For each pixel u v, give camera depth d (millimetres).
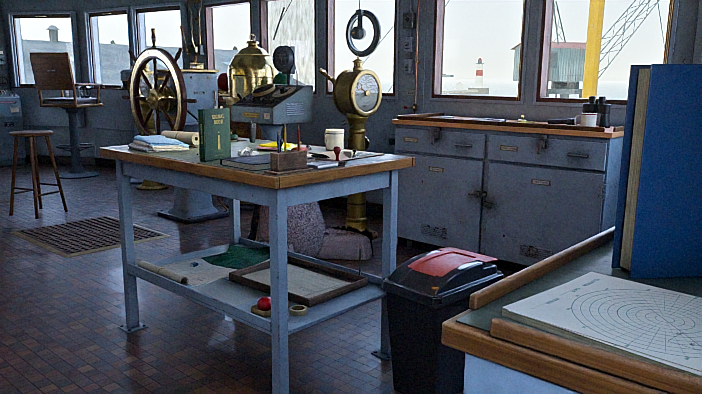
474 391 679
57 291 3382
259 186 1996
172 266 2871
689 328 650
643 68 834
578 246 940
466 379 685
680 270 848
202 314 3065
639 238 831
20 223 4940
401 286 2171
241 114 4358
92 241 4374
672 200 826
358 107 4312
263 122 4206
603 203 3313
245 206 5513
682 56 3312
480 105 4396
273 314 2116
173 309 3129
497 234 3760
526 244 3637
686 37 3286
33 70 6888
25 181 6916
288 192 2065
